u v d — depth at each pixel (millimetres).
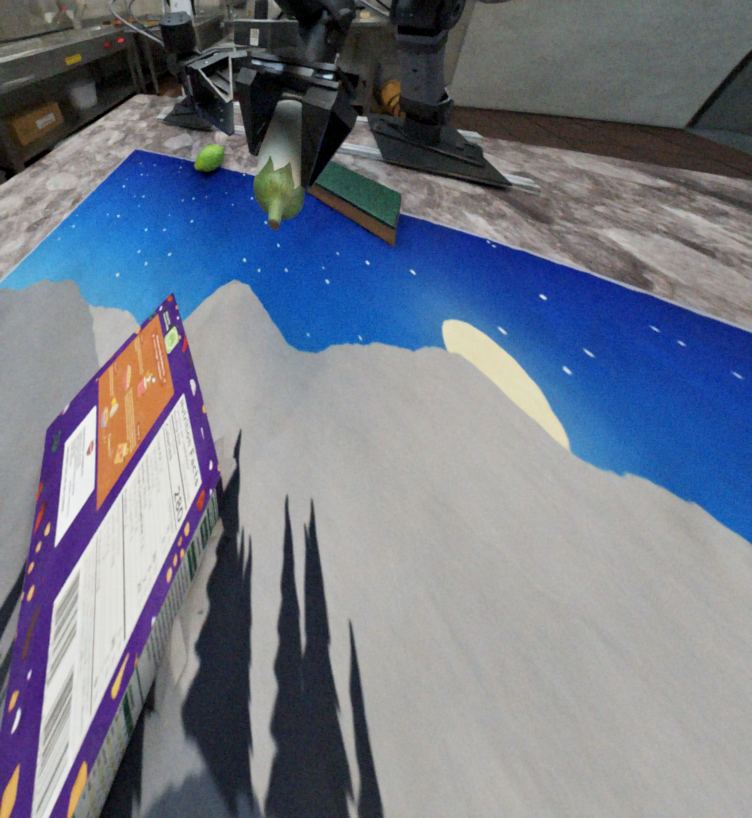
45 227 506
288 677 226
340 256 403
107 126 828
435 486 266
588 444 291
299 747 217
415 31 472
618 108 1842
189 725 221
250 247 422
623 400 314
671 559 262
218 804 212
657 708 231
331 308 351
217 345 330
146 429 269
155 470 254
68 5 2332
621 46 1732
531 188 498
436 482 267
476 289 373
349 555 247
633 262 418
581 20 1729
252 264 400
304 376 307
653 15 1661
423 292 367
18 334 373
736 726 232
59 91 2465
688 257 431
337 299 359
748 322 379
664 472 288
